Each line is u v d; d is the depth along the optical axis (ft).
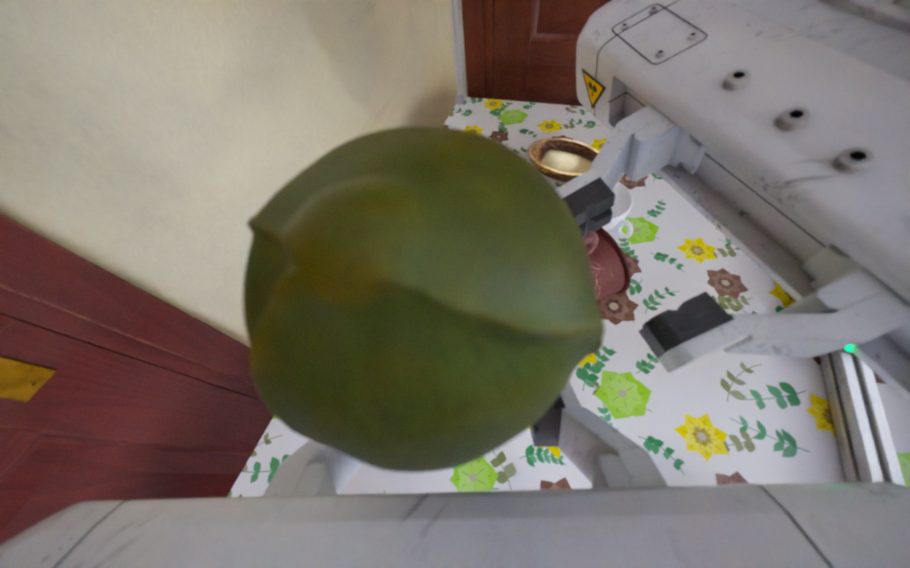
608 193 0.357
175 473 1.909
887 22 0.298
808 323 0.251
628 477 0.251
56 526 0.227
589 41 0.422
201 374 1.835
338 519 0.216
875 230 0.239
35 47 1.023
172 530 0.219
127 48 1.221
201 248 1.661
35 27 1.014
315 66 2.048
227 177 1.697
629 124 0.375
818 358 1.406
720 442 1.286
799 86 0.297
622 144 0.369
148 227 1.424
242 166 1.759
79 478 1.470
